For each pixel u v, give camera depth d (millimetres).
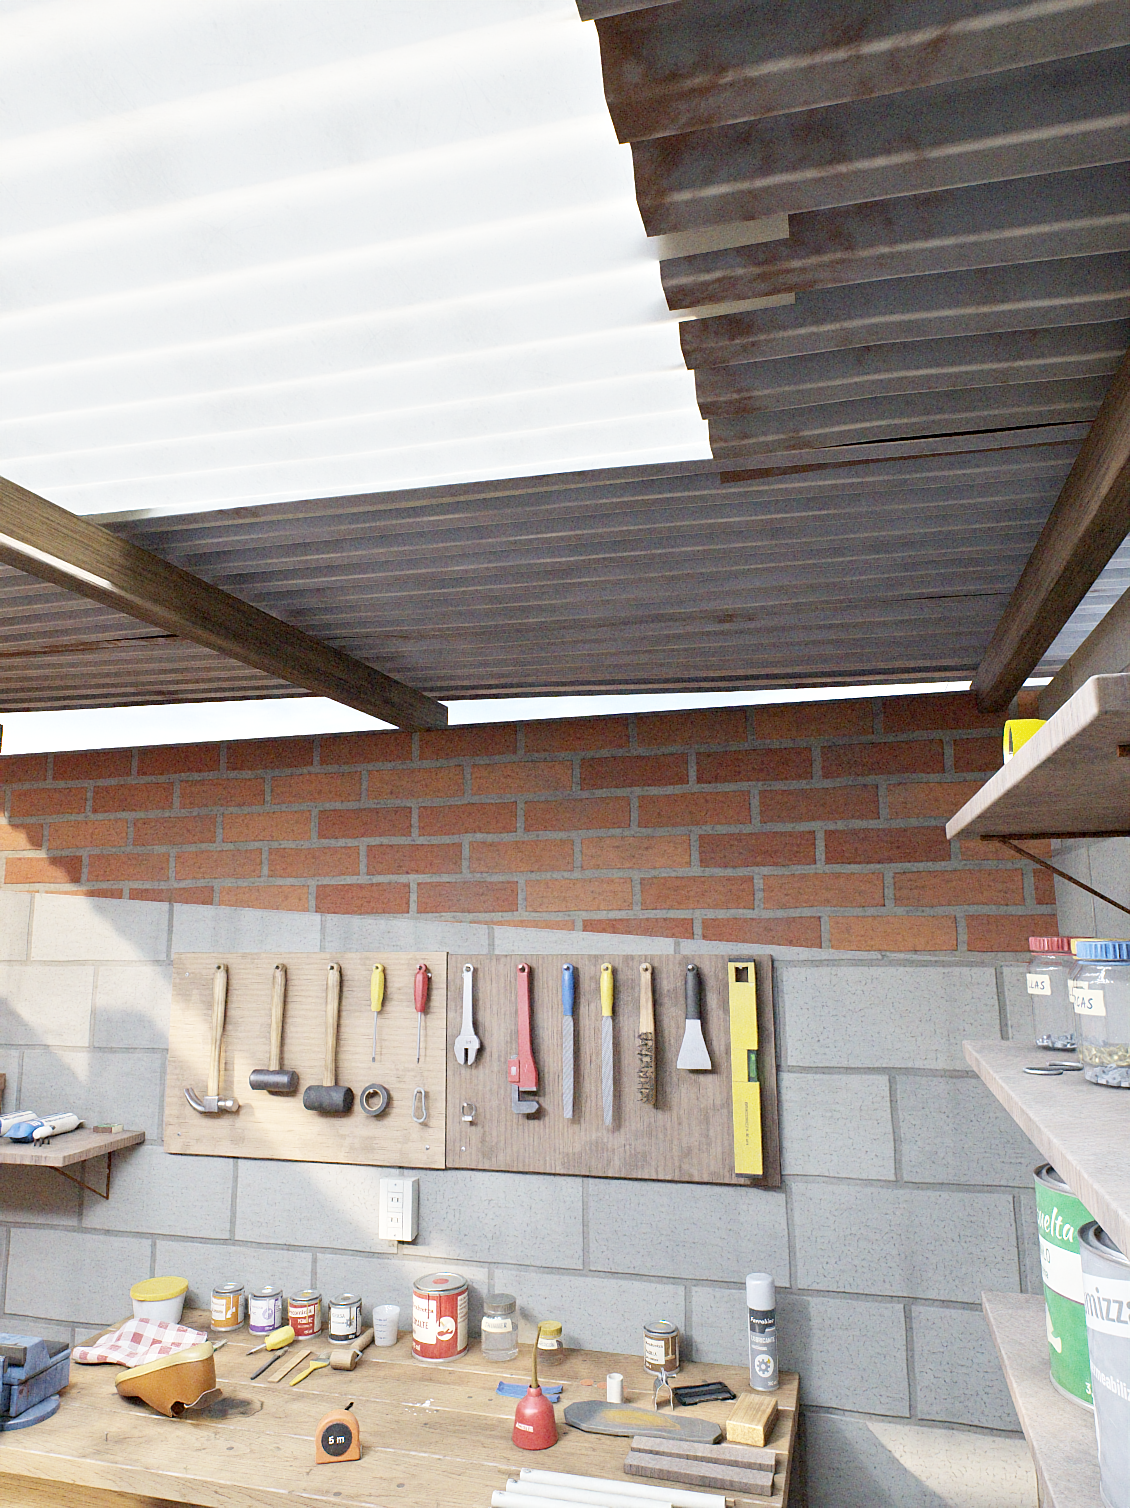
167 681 2434
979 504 1221
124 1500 1600
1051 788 791
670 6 584
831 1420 1841
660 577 1510
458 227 757
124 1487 1557
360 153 688
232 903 2359
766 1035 1960
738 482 1193
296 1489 1493
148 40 620
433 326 903
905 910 1953
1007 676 1672
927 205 735
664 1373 1733
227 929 2341
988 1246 1816
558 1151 2035
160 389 998
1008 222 726
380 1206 2095
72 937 2454
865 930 1967
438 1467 1549
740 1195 1944
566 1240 2021
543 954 2109
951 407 1002
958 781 1963
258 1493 1498
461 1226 2083
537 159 710
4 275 843
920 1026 1904
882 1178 1881
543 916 2149
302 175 708
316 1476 1527
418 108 661
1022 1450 1753
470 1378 1851
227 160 705
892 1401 1819
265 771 2391
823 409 1031
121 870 2457
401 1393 1795
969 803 1045
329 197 752
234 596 1585
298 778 2363
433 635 1850
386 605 1711
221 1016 2258
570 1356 1940
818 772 2039
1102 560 1133
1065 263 795
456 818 2239
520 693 2386
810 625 1757
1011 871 1912
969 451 1088
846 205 747
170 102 648
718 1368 1882
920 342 915
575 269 806
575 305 869
